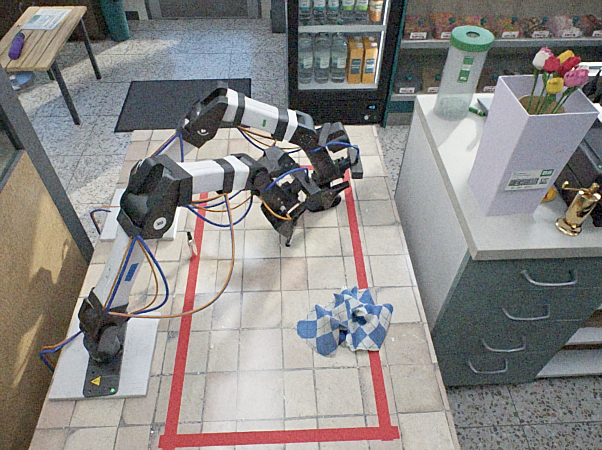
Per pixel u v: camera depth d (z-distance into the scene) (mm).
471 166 1250
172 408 951
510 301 1260
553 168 1015
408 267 1205
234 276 1179
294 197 1135
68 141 2748
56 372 986
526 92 1027
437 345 1431
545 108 921
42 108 2977
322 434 919
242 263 1208
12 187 1031
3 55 2535
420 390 983
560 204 1154
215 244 1251
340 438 914
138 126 2846
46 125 2853
